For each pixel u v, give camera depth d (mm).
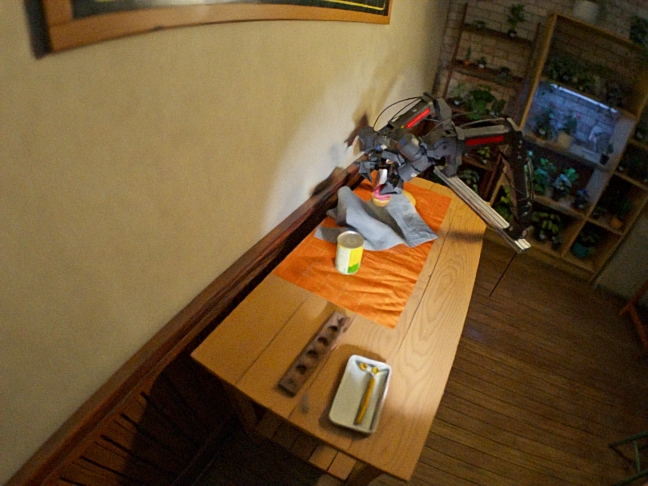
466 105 2116
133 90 411
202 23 442
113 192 454
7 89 242
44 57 267
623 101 1430
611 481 1026
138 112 438
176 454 914
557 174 2259
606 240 2118
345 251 869
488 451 1256
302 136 935
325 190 1202
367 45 1063
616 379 1517
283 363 691
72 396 475
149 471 767
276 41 649
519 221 1026
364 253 1000
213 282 806
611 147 1676
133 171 476
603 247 2139
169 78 460
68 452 458
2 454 325
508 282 2185
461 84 2282
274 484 1123
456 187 1355
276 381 655
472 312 1949
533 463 1183
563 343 1760
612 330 1837
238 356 693
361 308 832
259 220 907
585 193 1950
